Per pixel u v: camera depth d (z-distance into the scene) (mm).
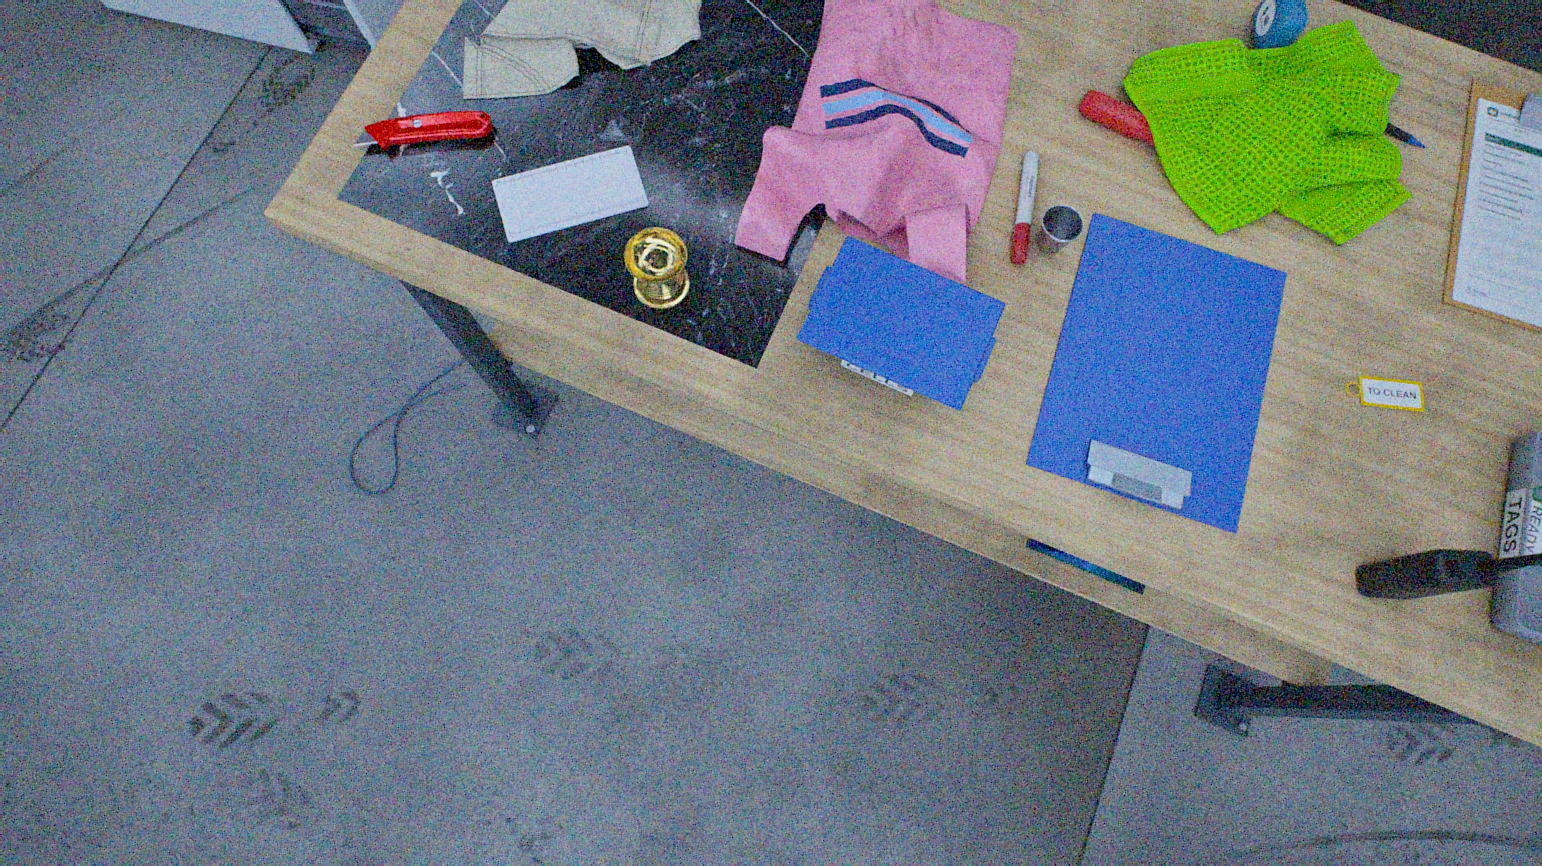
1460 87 1088
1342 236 1010
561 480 1724
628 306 965
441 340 1794
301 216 980
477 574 1669
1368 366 980
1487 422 967
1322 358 981
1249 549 918
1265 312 990
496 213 989
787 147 959
